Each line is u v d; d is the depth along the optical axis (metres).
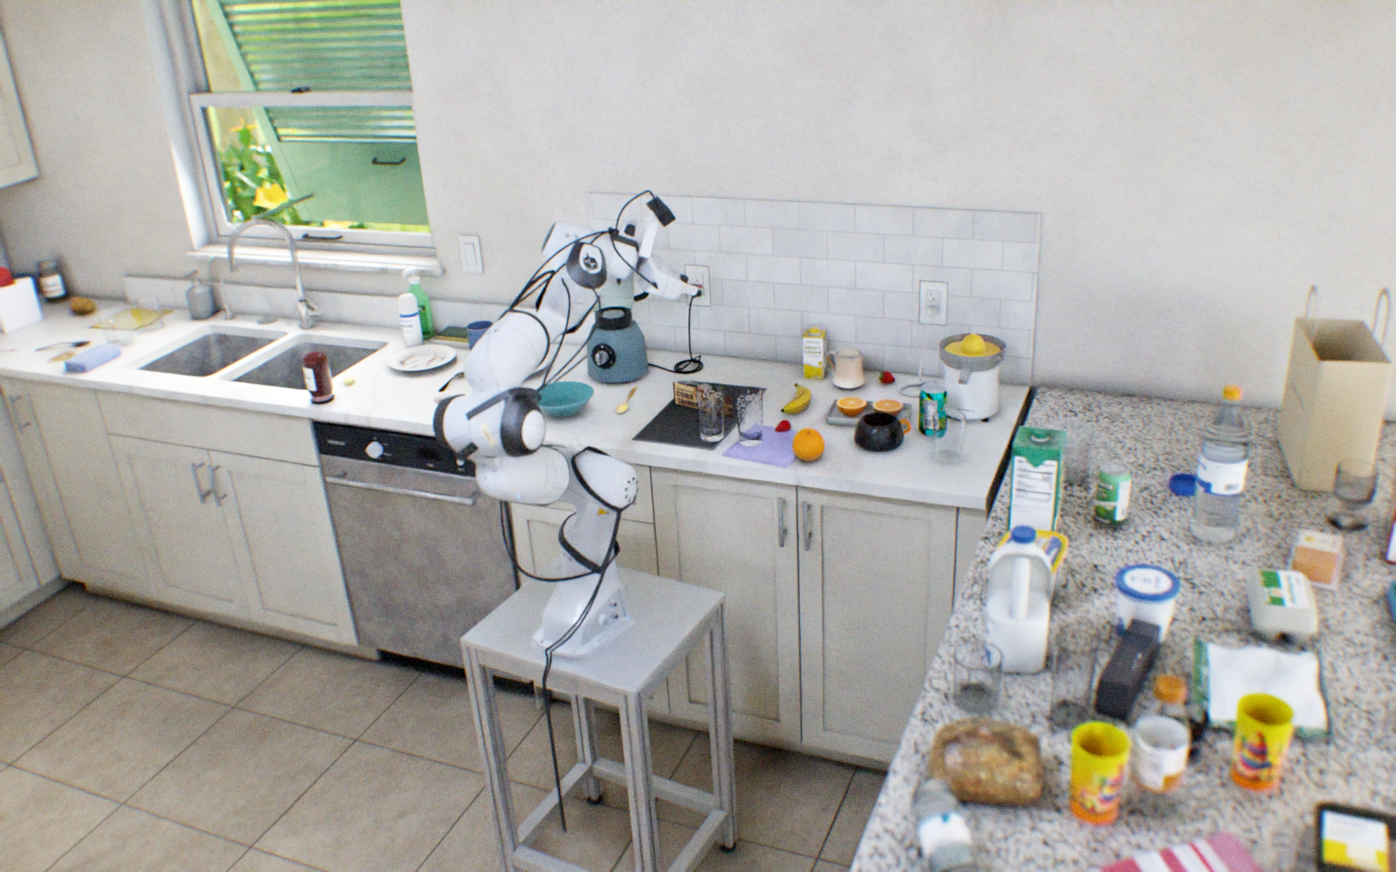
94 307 4.234
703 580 3.057
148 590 4.002
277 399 3.377
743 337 3.394
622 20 3.141
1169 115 2.710
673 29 3.097
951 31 2.826
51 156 4.189
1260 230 2.734
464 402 2.171
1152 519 2.457
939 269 3.083
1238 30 2.578
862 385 3.191
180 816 3.188
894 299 3.166
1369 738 1.811
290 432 3.405
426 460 3.245
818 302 3.257
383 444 3.284
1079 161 2.834
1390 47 2.471
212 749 3.439
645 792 2.477
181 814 3.195
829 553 2.871
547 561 3.242
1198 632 2.096
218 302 4.127
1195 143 2.713
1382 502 2.449
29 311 4.166
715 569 3.027
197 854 3.054
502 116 3.404
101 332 4.032
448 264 3.698
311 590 3.672
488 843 3.035
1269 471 2.605
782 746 3.286
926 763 1.846
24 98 4.124
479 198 3.551
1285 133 2.627
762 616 3.031
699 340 3.454
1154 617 2.019
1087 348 3.018
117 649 3.937
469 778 3.264
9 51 4.060
